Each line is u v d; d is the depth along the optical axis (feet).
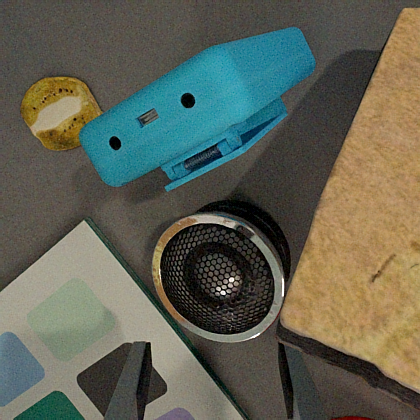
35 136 1.130
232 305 0.983
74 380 1.313
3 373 1.388
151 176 1.079
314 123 0.934
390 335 0.523
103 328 1.229
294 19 0.890
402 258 0.556
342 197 0.590
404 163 0.606
